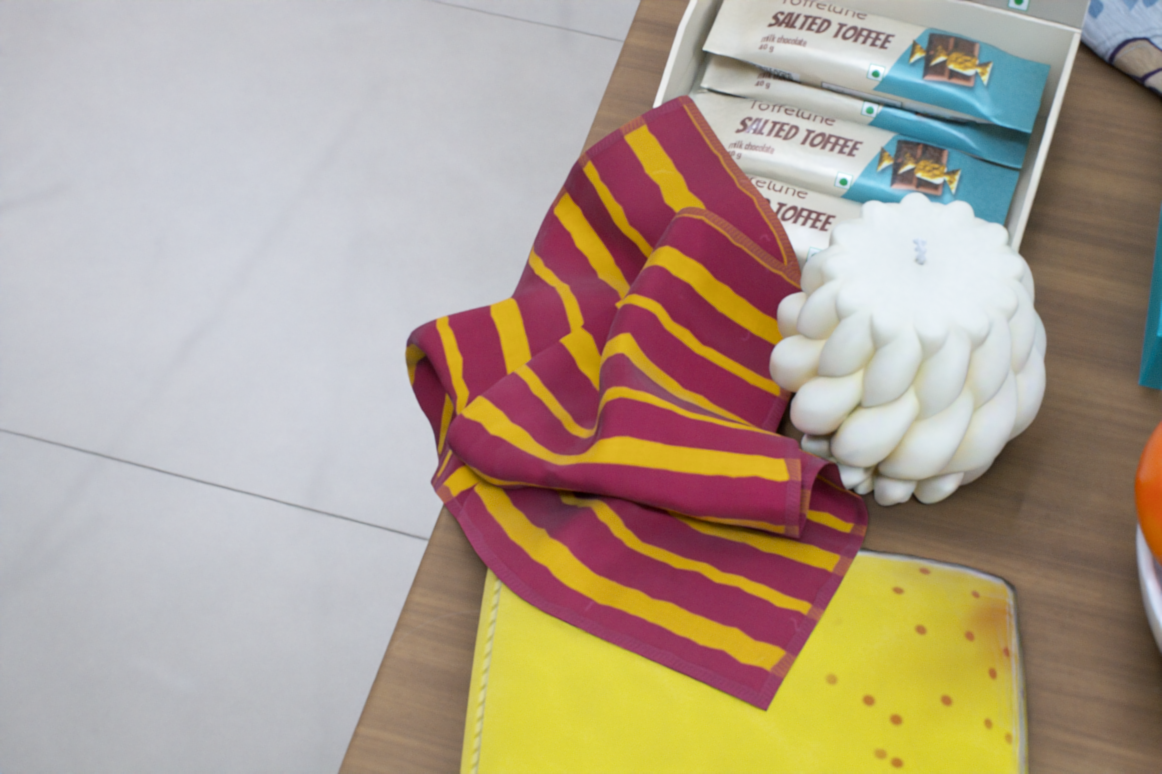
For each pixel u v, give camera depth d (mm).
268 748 1621
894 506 696
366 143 1980
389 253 1903
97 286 1882
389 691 657
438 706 654
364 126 1992
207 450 1780
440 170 1960
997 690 641
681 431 660
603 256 753
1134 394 721
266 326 1855
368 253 1903
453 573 681
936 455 644
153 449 1781
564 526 664
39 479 1763
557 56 2044
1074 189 775
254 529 1735
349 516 1742
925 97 754
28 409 1805
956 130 767
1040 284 749
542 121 1995
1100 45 804
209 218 1927
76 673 1658
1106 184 776
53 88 2021
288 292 1877
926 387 634
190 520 1740
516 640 646
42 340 1847
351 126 1992
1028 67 767
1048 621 671
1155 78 790
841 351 635
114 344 1844
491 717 632
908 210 656
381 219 1926
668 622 650
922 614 657
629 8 2082
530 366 706
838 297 634
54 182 1952
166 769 1611
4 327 1855
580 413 699
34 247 1908
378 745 646
